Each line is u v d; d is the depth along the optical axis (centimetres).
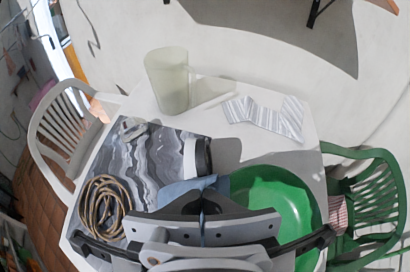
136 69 60.3
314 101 48.9
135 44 49.5
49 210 60.7
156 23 41.5
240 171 23.0
